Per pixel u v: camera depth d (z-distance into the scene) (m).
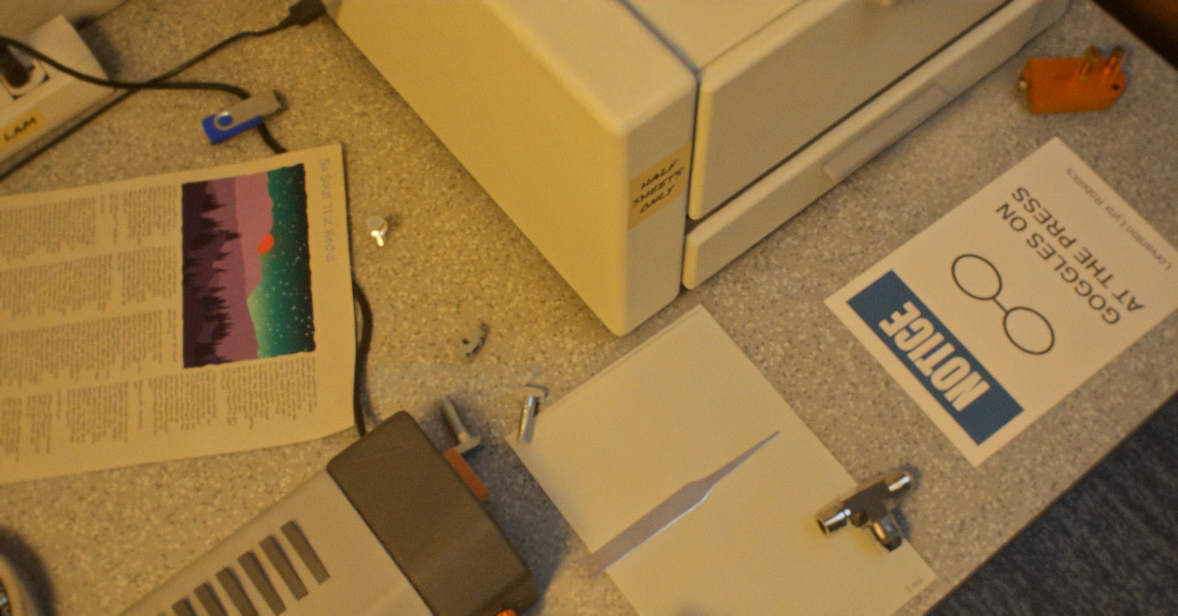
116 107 0.896
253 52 0.913
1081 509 1.514
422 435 0.706
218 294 0.829
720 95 0.622
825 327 0.811
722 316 0.816
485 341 0.812
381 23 0.806
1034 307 0.813
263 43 0.916
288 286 0.831
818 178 0.801
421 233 0.846
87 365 0.810
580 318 0.817
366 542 0.678
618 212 0.658
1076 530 1.503
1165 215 0.841
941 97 0.803
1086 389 0.789
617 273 0.721
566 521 0.761
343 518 0.687
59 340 0.818
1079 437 0.776
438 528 0.675
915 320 0.811
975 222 0.840
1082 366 0.795
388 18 0.785
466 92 0.743
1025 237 0.835
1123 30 0.906
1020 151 0.864
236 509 0.768
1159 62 0.893
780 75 0.651
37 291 0.834
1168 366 0.795
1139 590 1.471
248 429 0.789
